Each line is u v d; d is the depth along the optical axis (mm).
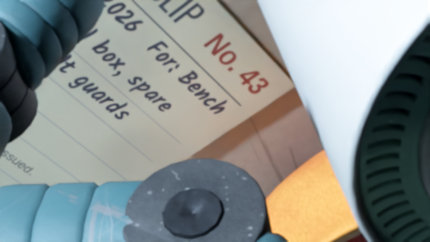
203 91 296
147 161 317
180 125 306
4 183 318
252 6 275
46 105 294
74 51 279
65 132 303
